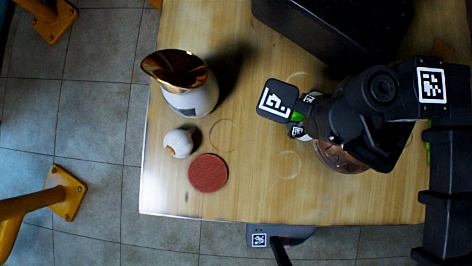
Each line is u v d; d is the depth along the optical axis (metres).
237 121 0.584
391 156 0.278
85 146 1.309
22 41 1.324
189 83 0.363
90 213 1.292
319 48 0.528
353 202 0.582
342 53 0.484
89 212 1.293
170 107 0.527
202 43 0.590
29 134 1.301
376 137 0.266
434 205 0.228
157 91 0.582
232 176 0.578
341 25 0.428
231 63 0.590
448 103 0.226
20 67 1.317
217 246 1.303
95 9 1.344
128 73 1.333
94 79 1.326
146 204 0.570
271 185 0.579
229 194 0.576
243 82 0.588
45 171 1.295
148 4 1.353
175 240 1.299
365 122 0.267
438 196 0.226
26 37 1.326
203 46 0.590
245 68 0.590
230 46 0.591
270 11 0.504
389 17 0.440
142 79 1.333
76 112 1.315
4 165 1.287
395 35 0.437
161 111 0.581
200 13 0.593
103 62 1.332
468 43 0.611
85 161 1.305
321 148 0.484
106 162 1.308
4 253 0.894
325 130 0.288
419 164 0.591
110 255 1.284
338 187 0.583
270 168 0.581
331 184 0.583
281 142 0.584
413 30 0.607
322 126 0.300
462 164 0.219
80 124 1.313
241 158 0.580
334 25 0.427
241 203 0.576
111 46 1.337
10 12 1.330
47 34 1.298
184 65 0.403
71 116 1.314
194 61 0.402
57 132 1.307
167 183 0.574
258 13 0.546
